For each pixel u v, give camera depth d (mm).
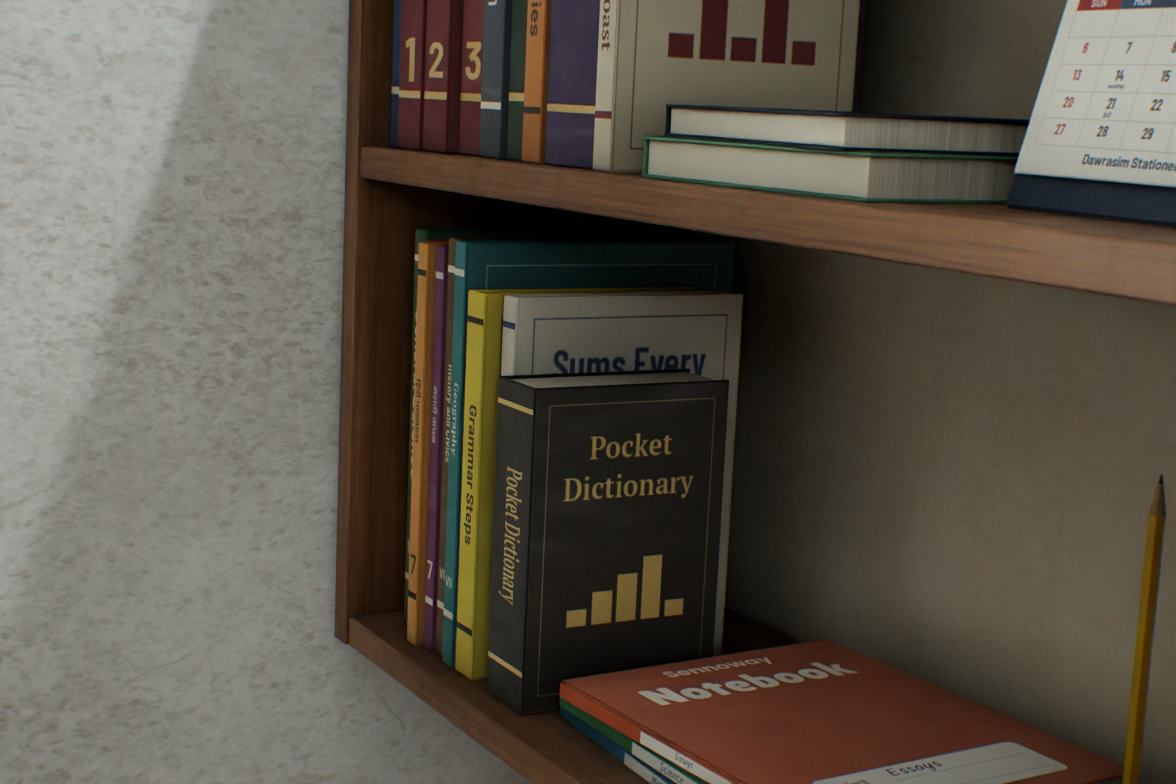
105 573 1036
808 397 1045
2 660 1015
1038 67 870
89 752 1049
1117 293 524
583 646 924
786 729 835
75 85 982
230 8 1016
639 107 815
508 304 928
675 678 901
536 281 968
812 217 653
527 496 897
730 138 728
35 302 991
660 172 767
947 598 945
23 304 988
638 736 833
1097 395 845
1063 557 869
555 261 972
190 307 1034
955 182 673
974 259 578
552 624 913
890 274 975
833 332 1022
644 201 755
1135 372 824
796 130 685
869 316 992
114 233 1006
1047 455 876
